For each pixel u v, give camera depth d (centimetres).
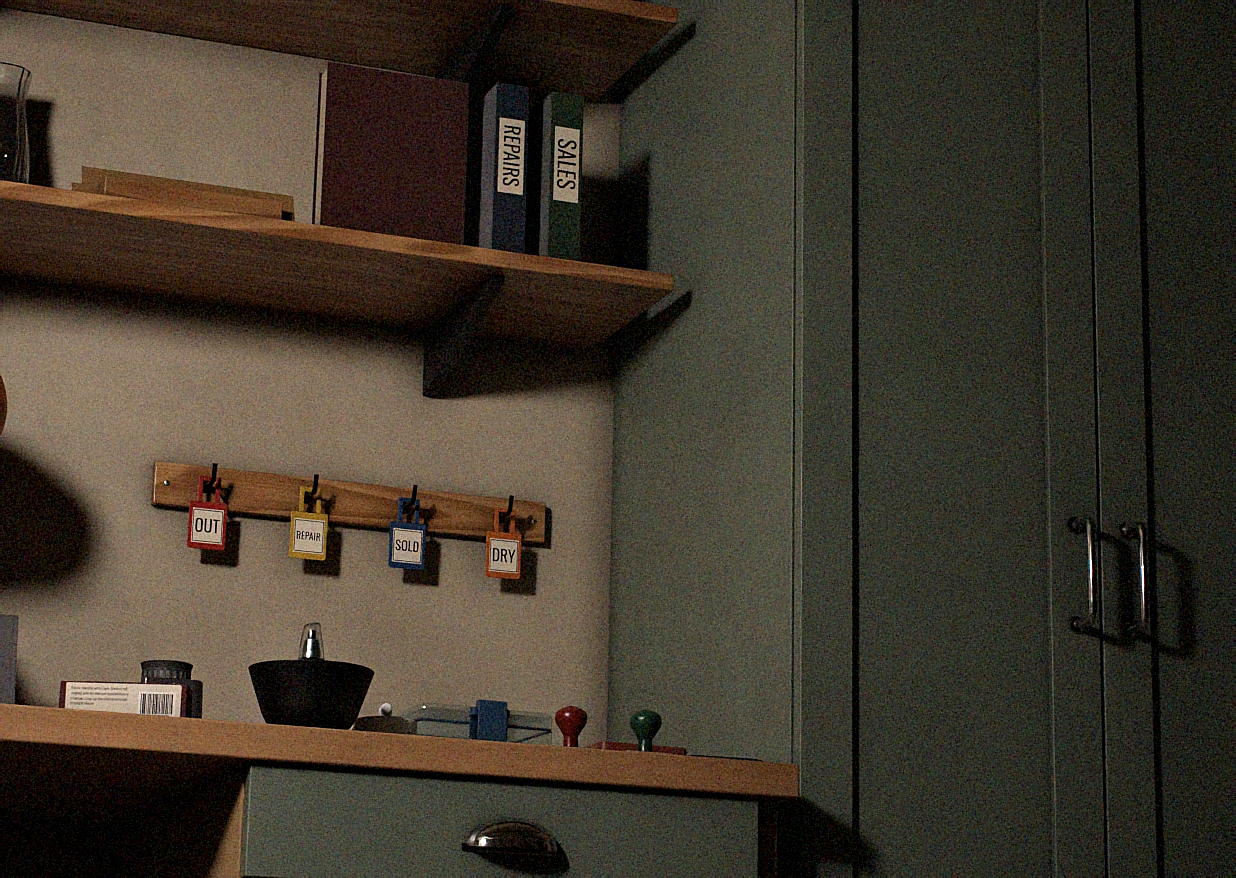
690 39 340.7
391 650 334.5
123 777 274.9
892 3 315.4
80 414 327.0
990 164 315.4
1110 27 324.6
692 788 276.0
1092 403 312.3
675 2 346.8
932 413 305.5
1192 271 322.2
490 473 344.1
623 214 356.0
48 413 325.7
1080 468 309.9
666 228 341.4
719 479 317.4
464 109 328.3
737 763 278.3
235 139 341.6
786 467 300.4
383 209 321.8
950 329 308.7
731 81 326.9
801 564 294.8
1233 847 307.2
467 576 340.0
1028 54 320.6
